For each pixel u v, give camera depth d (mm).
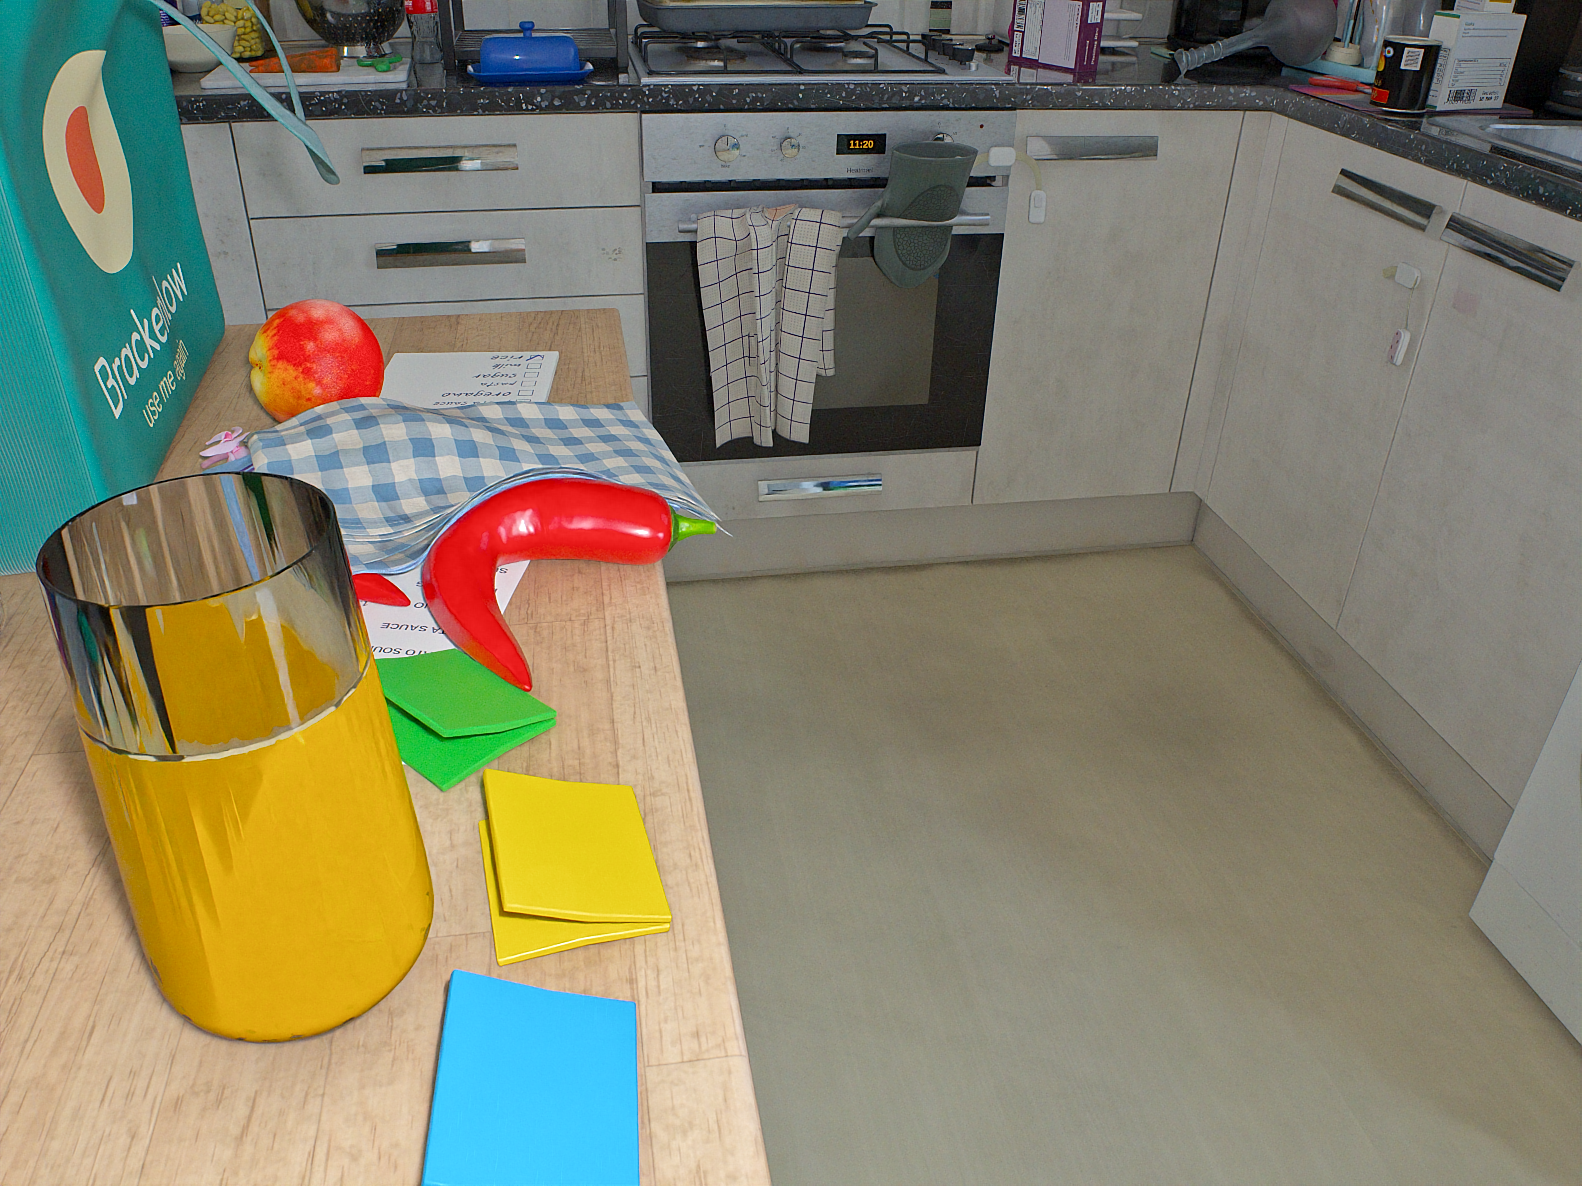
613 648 486
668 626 502
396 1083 310
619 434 653
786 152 1824
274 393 620
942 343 2058
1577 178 1364
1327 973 1495
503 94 1735
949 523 2338
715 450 2090
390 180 1789
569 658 480
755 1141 298
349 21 1949
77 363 508
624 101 1769
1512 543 1510
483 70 1759
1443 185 1580
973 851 1680
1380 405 1751
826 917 1569
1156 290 2095
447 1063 288
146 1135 294
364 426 568
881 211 1859
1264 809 1763
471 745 424
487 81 1759
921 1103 1329
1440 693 1665
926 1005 1448
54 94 539
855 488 2166
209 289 766
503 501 524
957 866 1654
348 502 540
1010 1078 1360
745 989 1465
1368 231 1744
